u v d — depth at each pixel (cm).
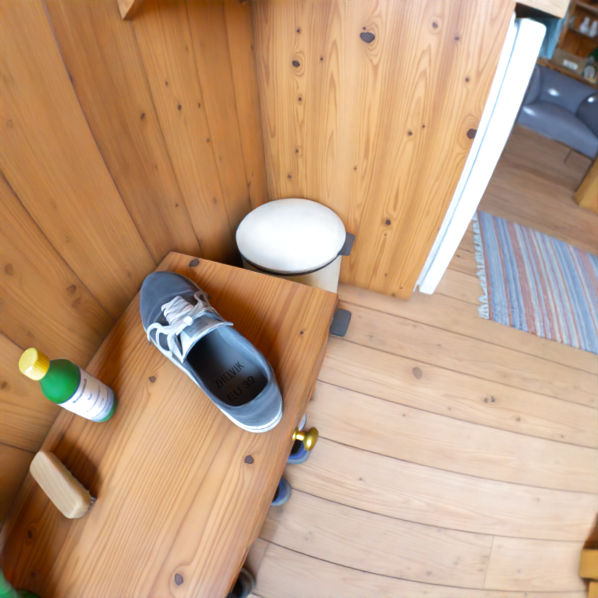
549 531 50.5
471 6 29.1
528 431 68.2
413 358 84.2
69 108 21.3
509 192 142.2
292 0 37.5
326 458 68.5
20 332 23.7
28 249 22.7
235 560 22.2
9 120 16.0
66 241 27.2
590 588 34.9
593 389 72.9
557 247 114.3
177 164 41.6
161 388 32.9
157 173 38.2
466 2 28.9
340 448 69.9
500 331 88.5
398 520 58.5
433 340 87.5
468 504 58.9
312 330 37.5
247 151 61.2
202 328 27.0
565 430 66.5
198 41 33.6
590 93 128.0
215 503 25.6
